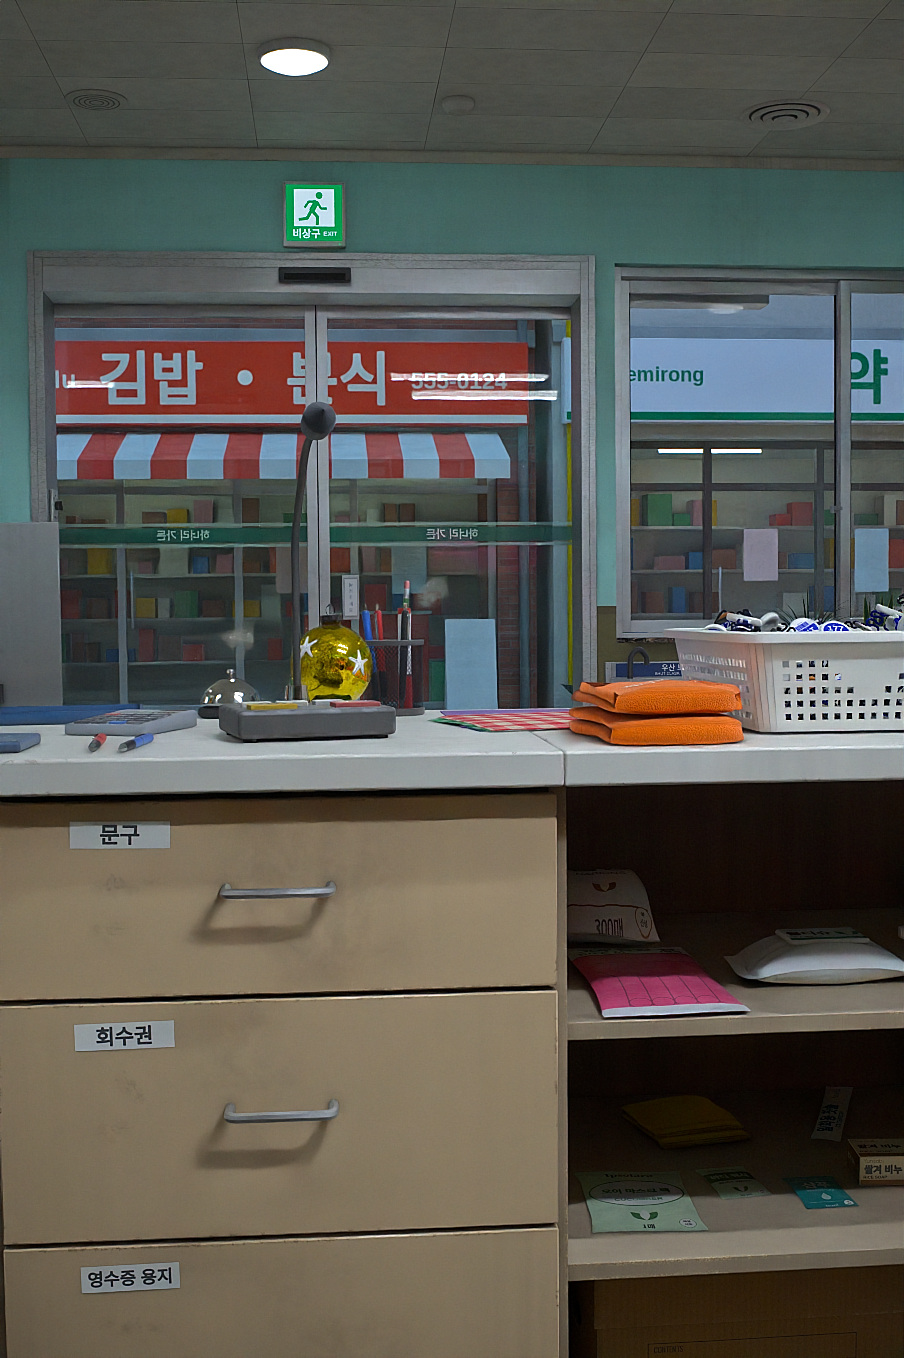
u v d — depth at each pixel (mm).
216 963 1441
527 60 4533
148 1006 1437
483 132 5219
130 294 5392
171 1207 1449
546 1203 1479
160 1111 1443
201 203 5361
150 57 4474
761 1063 2056
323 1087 1455
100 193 5331
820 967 1627
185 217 5359
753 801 2037
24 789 1392
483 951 1462
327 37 4335
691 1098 1986
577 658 5652
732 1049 2051
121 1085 1439
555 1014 1471
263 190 5377
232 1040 1446
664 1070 2045
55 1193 1439
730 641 1592
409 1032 1460
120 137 5229
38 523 3785
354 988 1453
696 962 1712
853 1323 1657
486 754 1427
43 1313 1443
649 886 2031
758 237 5533
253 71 4603
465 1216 1473
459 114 4898
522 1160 1475
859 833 2051
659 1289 1631
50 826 1422
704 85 4761
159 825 1430
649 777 1441
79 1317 1447
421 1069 1462
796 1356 1653
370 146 5366
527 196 5456
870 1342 1659
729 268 5586
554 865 1463
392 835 1449
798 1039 2058
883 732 1607
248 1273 1458
